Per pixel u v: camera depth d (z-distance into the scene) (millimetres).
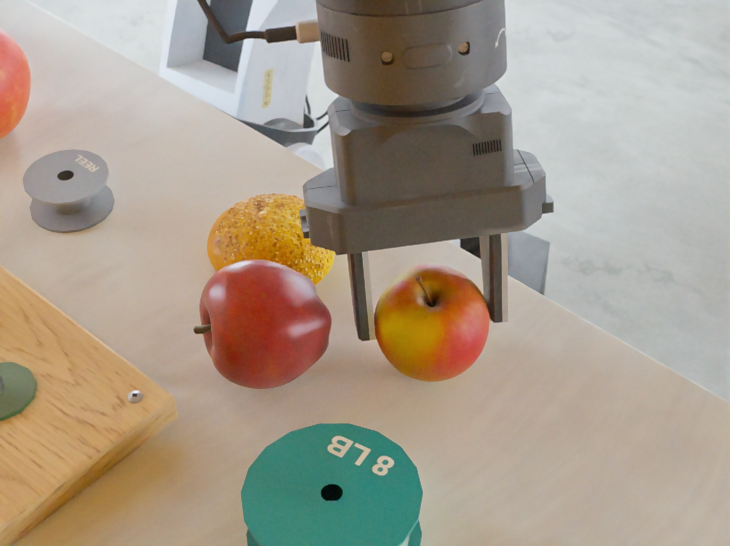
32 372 667
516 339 703
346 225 615
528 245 1816
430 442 651
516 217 624
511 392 675
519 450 647
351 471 596
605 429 656
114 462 640
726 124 2296
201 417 666
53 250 763
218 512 622
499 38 584
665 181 2182
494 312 667
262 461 601
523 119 2318
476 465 640
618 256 2047
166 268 750
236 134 843
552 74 2420
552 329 708
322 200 623
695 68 2426
